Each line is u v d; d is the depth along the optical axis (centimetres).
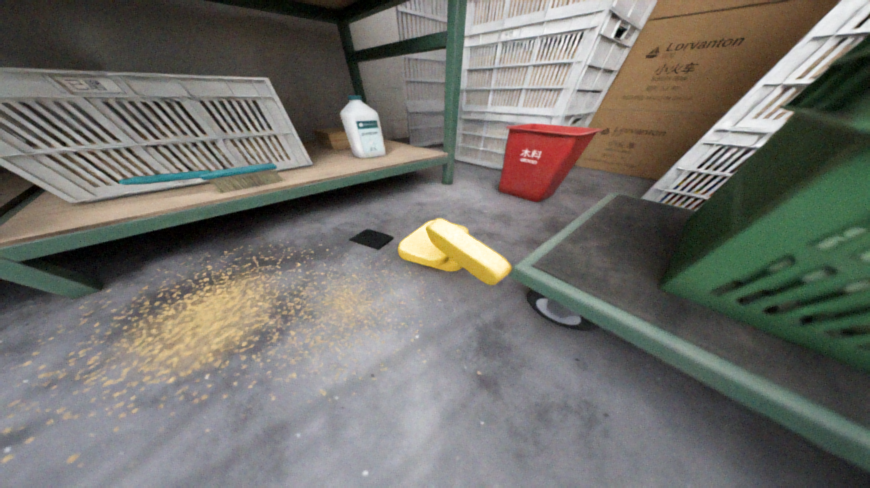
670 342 22.0
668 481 24.2
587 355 35.9
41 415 28.8
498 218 75.4
